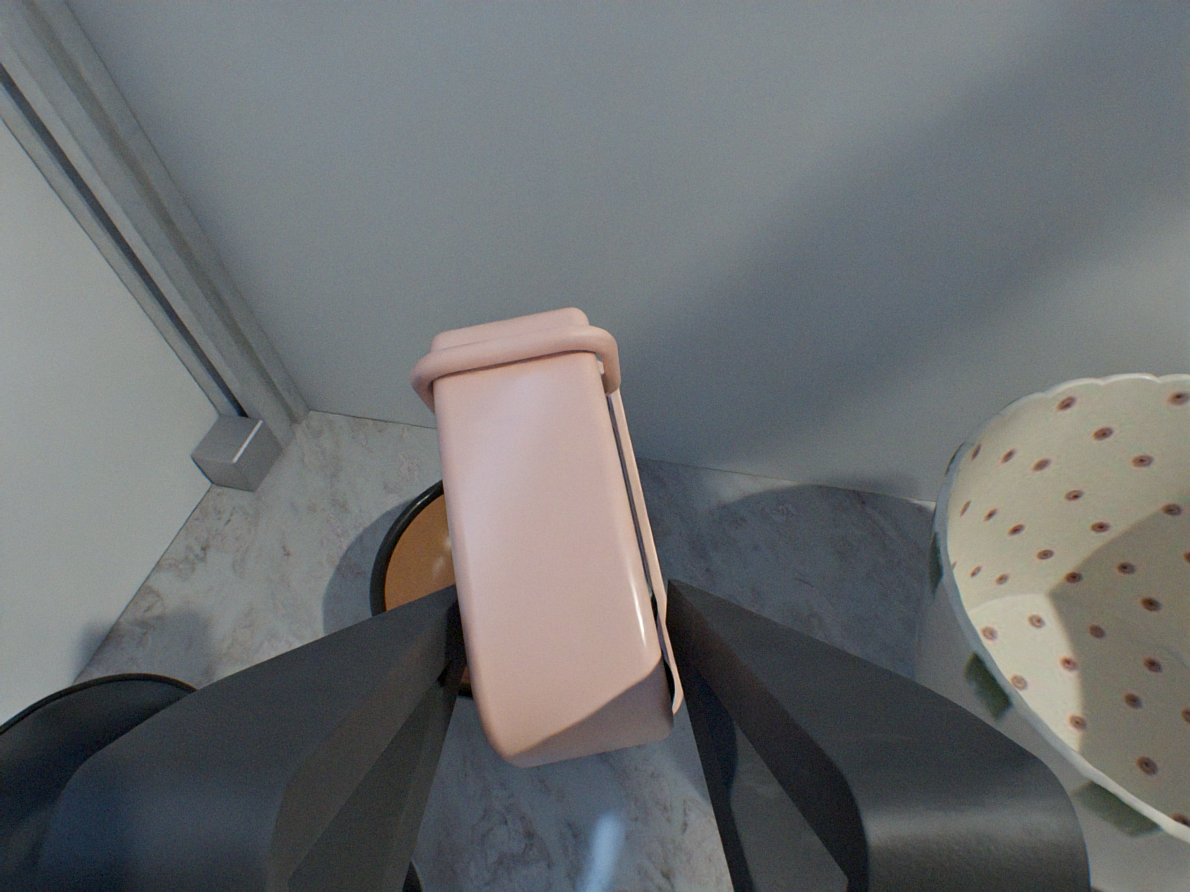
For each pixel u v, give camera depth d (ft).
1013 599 1.389
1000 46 0.904
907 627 1.415
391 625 0.363
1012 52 0.905
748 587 1.500
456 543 0.392
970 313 1.201
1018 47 0.900
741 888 0.333
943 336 1.248
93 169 1.280
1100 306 1.133
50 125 1.228
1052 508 1.257
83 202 1.355
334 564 1.640
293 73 1.187
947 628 0.919
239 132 1.305
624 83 1.058
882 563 1.502
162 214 1.443
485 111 1.149
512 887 1.215
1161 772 1.191
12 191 1.280
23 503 1.372
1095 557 1.317
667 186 1.166
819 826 0.246
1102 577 1.334
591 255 1.310
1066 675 1.298
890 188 1.075
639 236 1.253
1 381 1.305
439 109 1.167
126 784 0.219
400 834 0.335
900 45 0.931
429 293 1.491
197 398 1.739
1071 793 0.811
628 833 1.246
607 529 0.386
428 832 1.279
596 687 0.369
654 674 0.369
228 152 1.347
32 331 1.345
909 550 1.514
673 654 0.454
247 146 1.325
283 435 1.848
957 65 0.931
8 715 1.402
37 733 0.809
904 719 0.262
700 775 1.290
